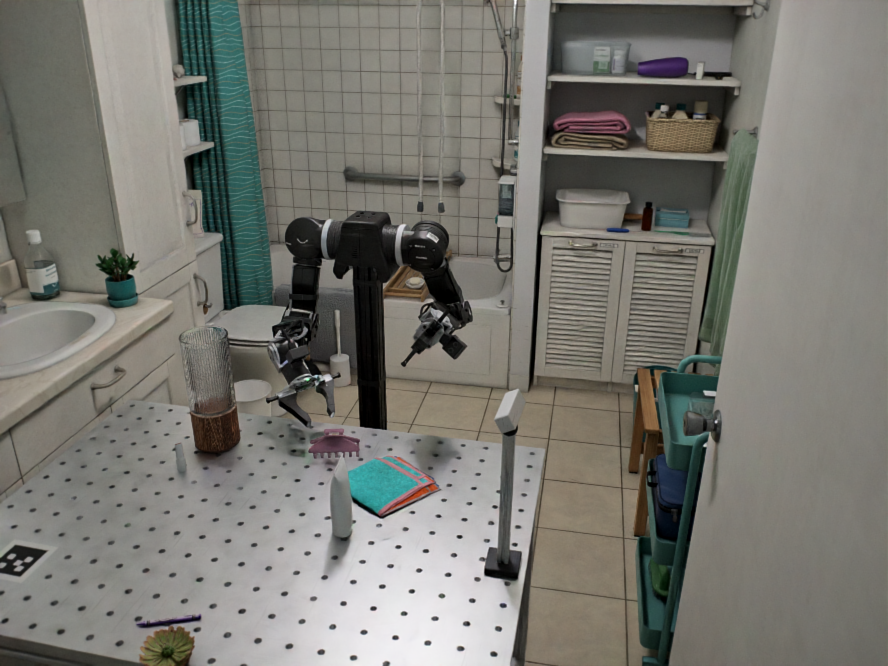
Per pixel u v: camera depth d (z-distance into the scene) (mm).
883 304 774
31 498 1479
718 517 1431
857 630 779
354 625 1184
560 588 2395
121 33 2212
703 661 1464
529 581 1765
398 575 1290
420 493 1498
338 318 3548
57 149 2226
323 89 4001
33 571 1288
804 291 1026
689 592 1647
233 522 1418
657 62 3043
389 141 4044
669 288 3342
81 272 2382
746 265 1354
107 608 1211
